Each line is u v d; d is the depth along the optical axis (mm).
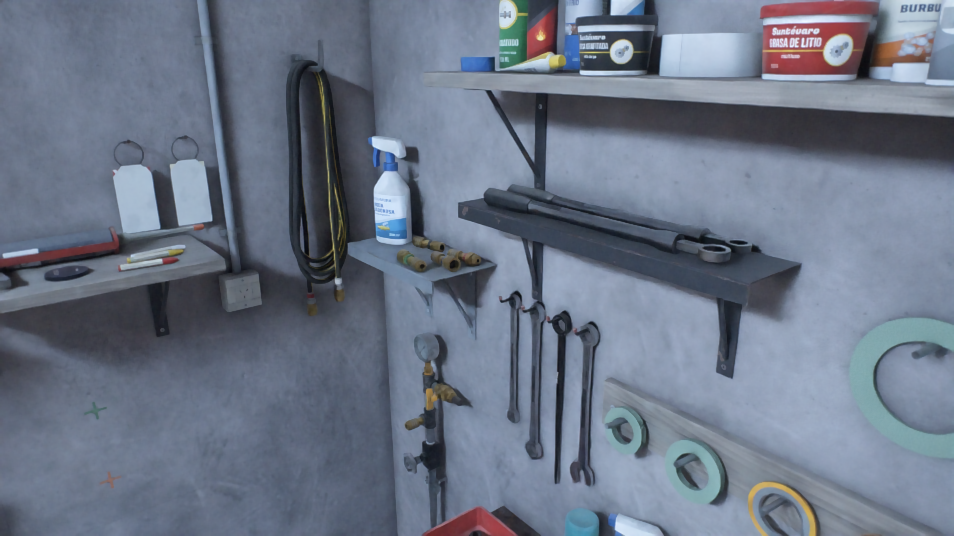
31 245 1231
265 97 1510
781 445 960
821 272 863
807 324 892
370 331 1849
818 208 849
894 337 797
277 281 1639
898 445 830
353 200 1714
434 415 1678
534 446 1406
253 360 1652
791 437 944
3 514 1388
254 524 1771
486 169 1374
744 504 1031
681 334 1062
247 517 1753
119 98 1331
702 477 1061
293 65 1502
